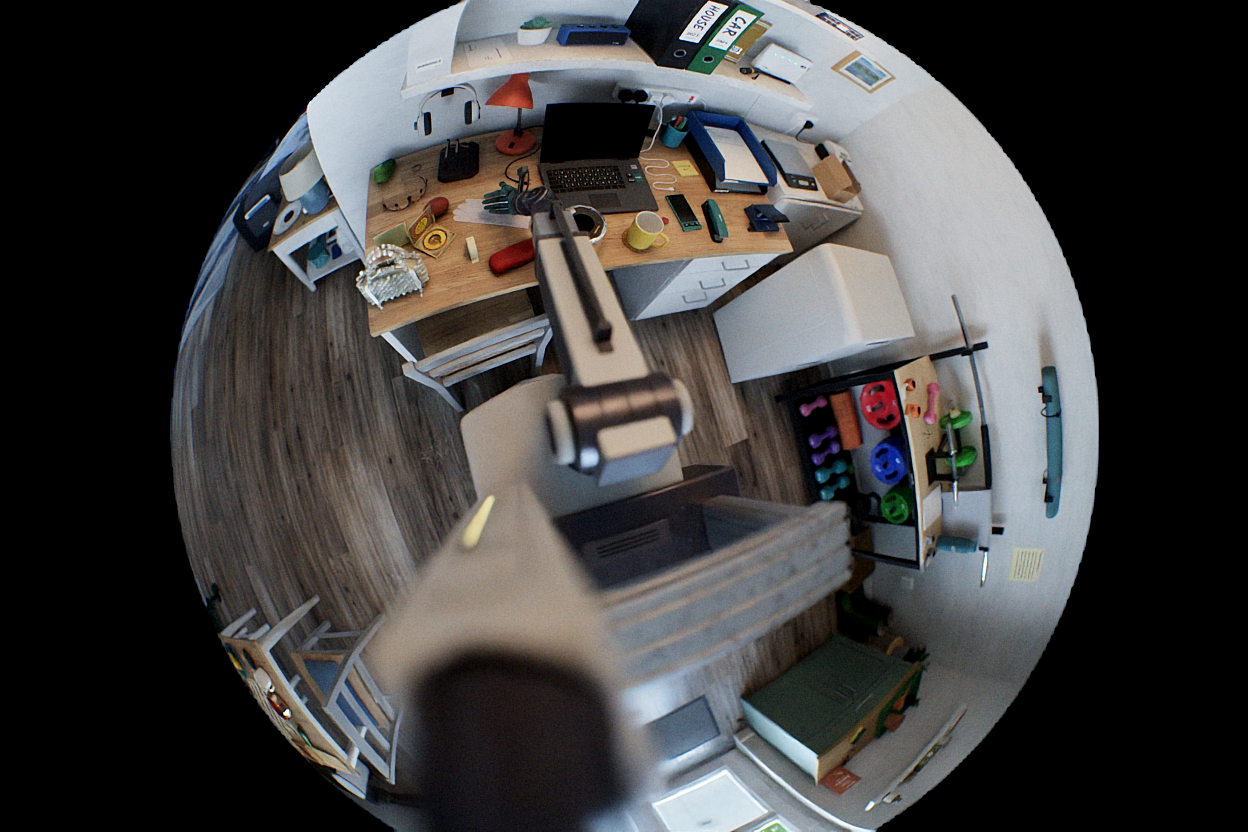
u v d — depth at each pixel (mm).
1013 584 933
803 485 2029
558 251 562
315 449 1243
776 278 1344
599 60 499
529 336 950
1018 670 596
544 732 54
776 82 682
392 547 1347
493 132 860
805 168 1153
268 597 1018
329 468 1266
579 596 105
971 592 1253
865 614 2021
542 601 104
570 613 94
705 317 1887
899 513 1596
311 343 1244
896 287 1205
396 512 1368
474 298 842
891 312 1164
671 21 387
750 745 1662
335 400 1292
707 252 1058
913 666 1305
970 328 1083
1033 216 375
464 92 623
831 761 1078
